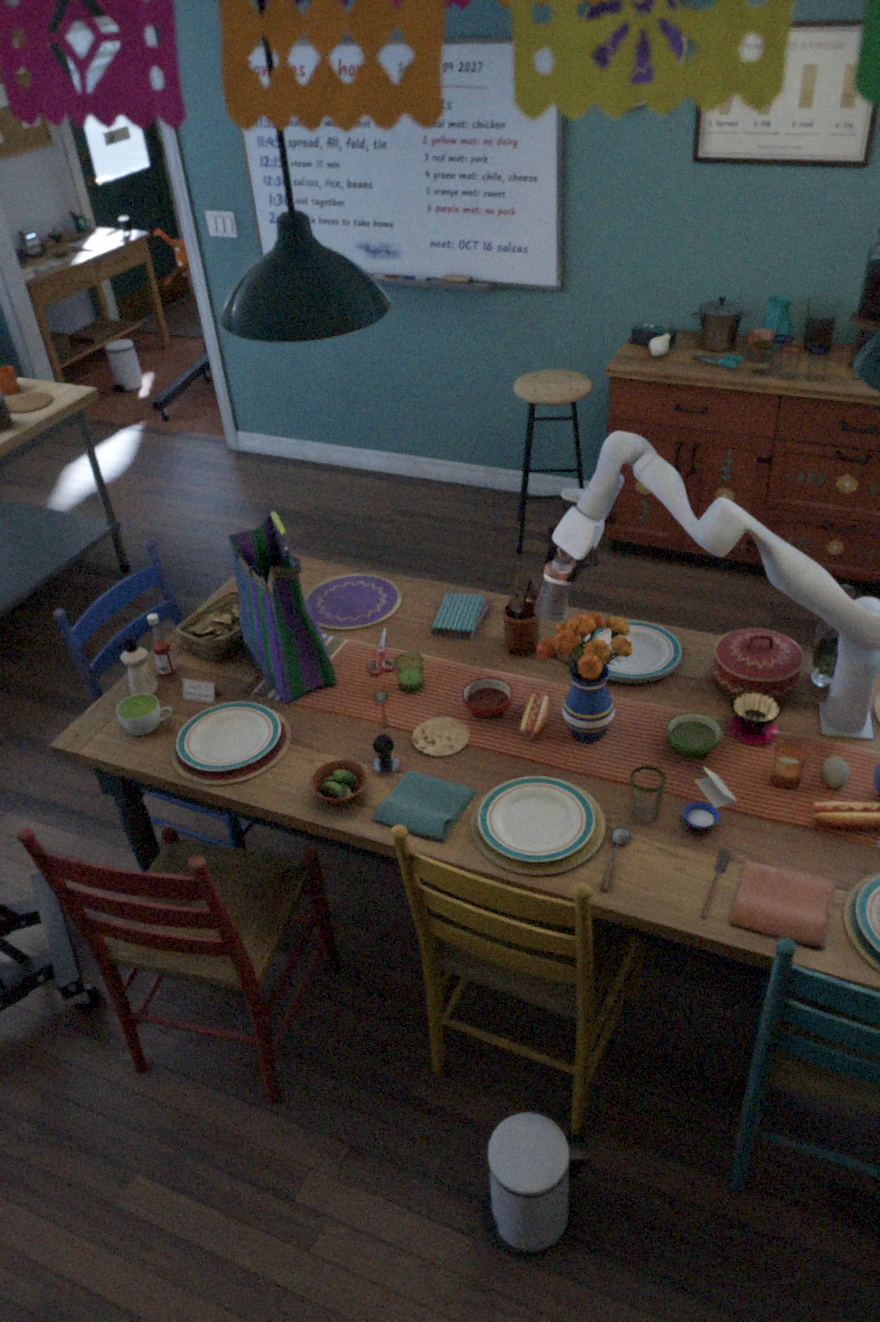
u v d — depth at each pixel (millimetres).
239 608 2712
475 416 4928
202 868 1982
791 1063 2069
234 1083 2585
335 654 2772
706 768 2337
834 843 2137
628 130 3927
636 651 2682
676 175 3951
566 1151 2121
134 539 4889
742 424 3918
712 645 2715
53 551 4332
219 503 5140
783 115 3691
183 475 5421
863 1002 1749
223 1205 2342
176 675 2739
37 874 2993
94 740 2540
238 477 5365
